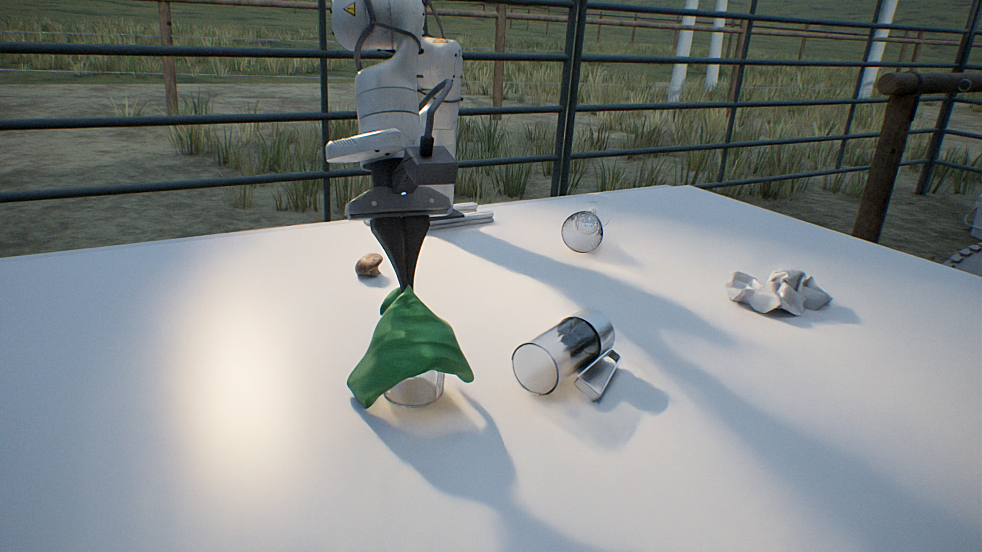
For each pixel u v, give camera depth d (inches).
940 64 204.57
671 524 24.05
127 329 35.15
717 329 39.43
